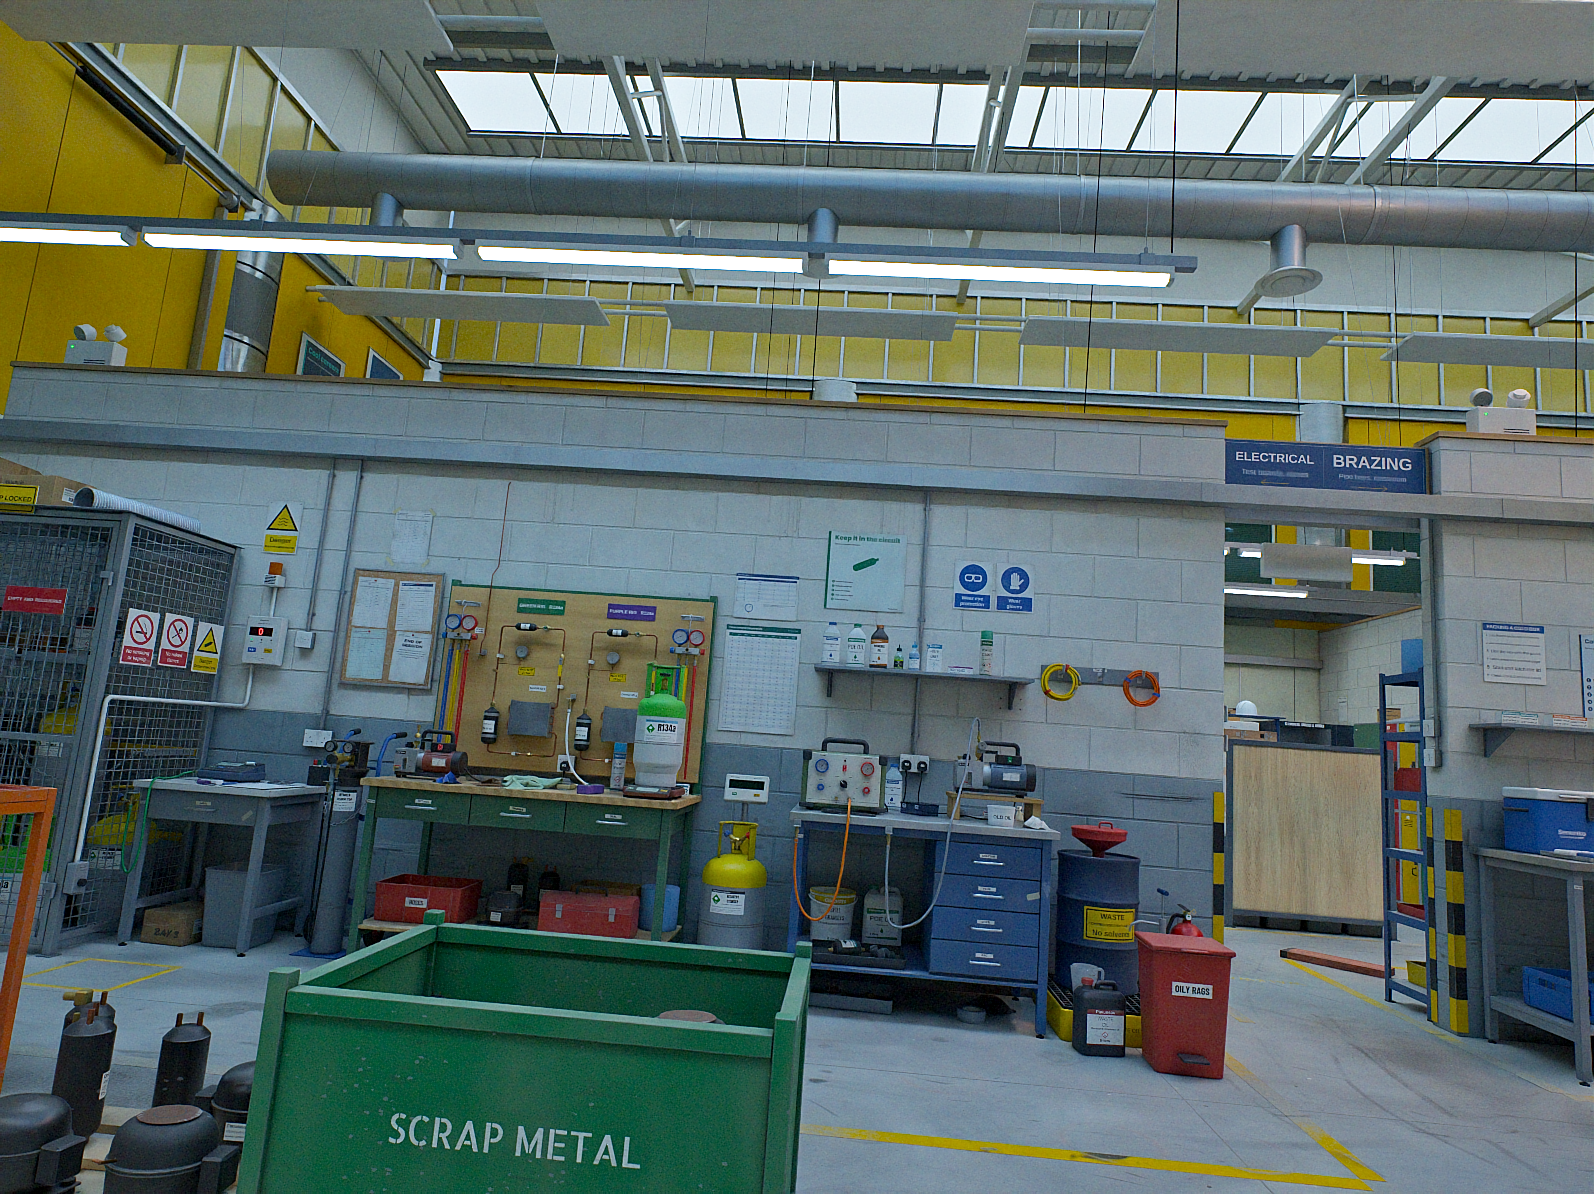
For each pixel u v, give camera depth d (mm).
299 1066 1720
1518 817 4456
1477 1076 3900
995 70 9851
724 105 11123
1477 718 4741
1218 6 5396
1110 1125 3073
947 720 4883
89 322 7324
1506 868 4410
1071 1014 3976
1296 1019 4615
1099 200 7612
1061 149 11435
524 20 5995
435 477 5248
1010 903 4073
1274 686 11721
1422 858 4918
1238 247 12657
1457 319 12333
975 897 4085
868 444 5135
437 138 12188
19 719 5049
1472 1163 2977
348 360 10953
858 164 12160
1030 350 12593
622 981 2331
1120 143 11282
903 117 11103
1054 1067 3617
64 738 4266
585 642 4976
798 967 2194
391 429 5303
